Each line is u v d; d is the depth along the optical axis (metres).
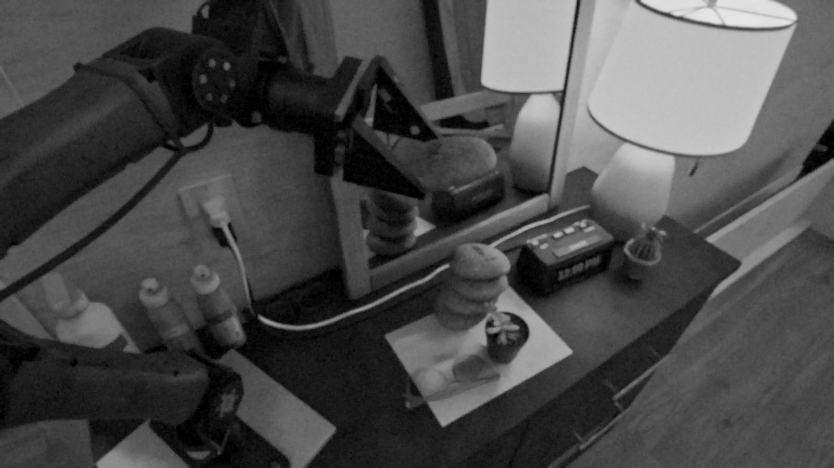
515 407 0.614
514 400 0.622
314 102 0.391
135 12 0.441
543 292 0.757
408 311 0.734
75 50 0.432
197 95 0.320
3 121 0.261
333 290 0.764
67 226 0.524
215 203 0.597
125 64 0.296
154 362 0.410
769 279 1.933
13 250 0.506
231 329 0.645
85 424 0.705
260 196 0.648
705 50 0.573
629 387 0.775
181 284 0.662
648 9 0.606
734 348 1.667
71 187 0.273
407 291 0.765
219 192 0.603
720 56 0.571
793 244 2.105
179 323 0.598
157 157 0.536
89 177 0.281
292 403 0.598
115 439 0.571
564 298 0.760
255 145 0.597
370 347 0.681
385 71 0.428
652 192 0.780
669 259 0.835
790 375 1.585
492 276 0.637
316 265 0.797
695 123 0.625
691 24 0.567
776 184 2.324
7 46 0.403
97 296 0.598
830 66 1.736
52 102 0.274
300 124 0.403
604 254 0.781
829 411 1.485
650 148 0.666
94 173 0.283
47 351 0.295
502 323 0.637
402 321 0.719
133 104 0.289
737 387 1.548
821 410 1.488
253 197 0.643
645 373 0.795
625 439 1.408
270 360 0.661
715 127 0.625
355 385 0.634
